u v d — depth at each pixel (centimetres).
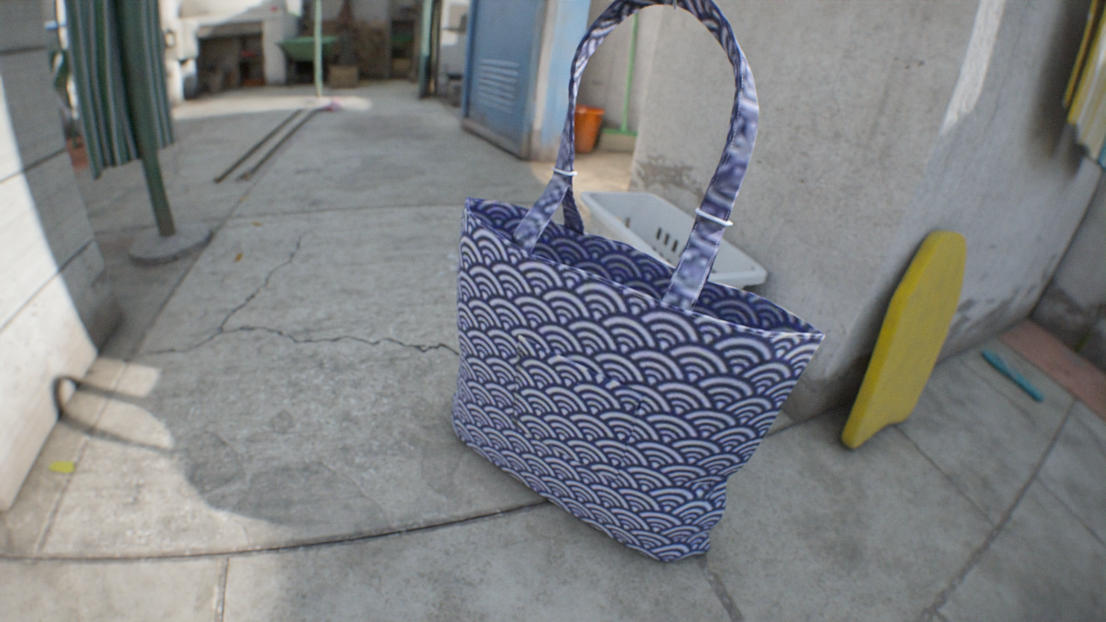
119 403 51.6
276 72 431.2
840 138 60.4
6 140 33.5
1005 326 129.9
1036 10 40.0
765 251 79.4
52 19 170.2
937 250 54.8
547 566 47.3
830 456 67.5
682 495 43.7
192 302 77.3
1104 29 35.9
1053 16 42.4
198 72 408.9
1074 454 70.4
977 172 55.5
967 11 37.1
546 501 55.2
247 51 438.2
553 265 39.2
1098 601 37.5
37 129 39.9
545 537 50.6
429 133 242.0
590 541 50.9
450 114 311.9
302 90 413.1
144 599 31.1
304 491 49.3
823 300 67.8
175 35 291.9
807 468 64.8
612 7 29.8
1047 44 45.7
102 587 29.9
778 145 72.7
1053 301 137.1
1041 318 143.1
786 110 69.5
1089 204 118.4
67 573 29.0
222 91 399.2
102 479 40.5
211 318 74.3
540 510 53.9
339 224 119.2
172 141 97.5
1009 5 37.4
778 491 60.4
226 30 378.0
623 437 42.3
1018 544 50.1
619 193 103.3
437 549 46.9
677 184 102.9
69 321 50.2
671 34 96.2
